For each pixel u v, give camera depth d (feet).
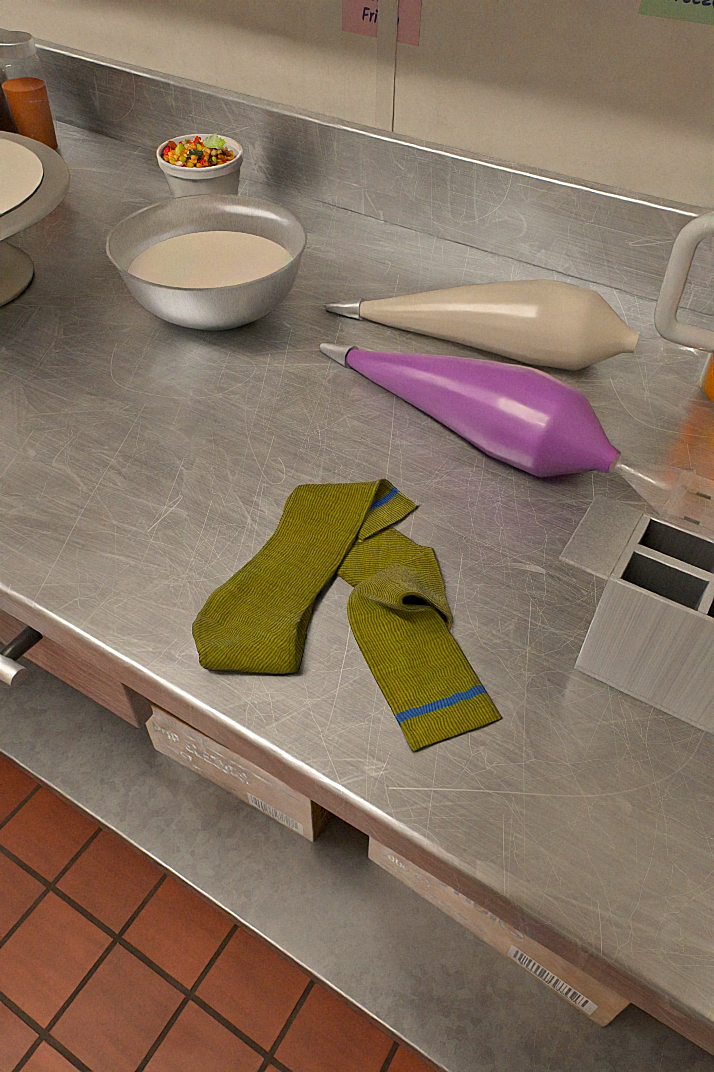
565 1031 3.263
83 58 3.634
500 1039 3.241
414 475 2.247
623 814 1.578
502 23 2.677
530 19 2.625
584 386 2.541
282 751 1.662
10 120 3.767
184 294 2.443
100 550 2.040
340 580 1.980
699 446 2.345
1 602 2.012
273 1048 3.825
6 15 3.834
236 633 1.818
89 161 3.661
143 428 2.375
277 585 1.934
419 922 3.532
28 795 4.664
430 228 3.207
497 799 1.595
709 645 1.538
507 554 2.045
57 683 4.348
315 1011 3.929
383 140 3.078
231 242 2.874
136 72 3.521
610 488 2.219
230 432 2.368
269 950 4.110
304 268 3.035
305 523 2.071
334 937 3.487
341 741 1.678
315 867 3.688
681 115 2.565
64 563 2.009
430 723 1.695
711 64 2.441
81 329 2.731
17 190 2.633
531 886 1.482
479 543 2.071
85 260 3.051
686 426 2.408
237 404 2.460
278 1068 3.773
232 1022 3.896
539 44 2.656
